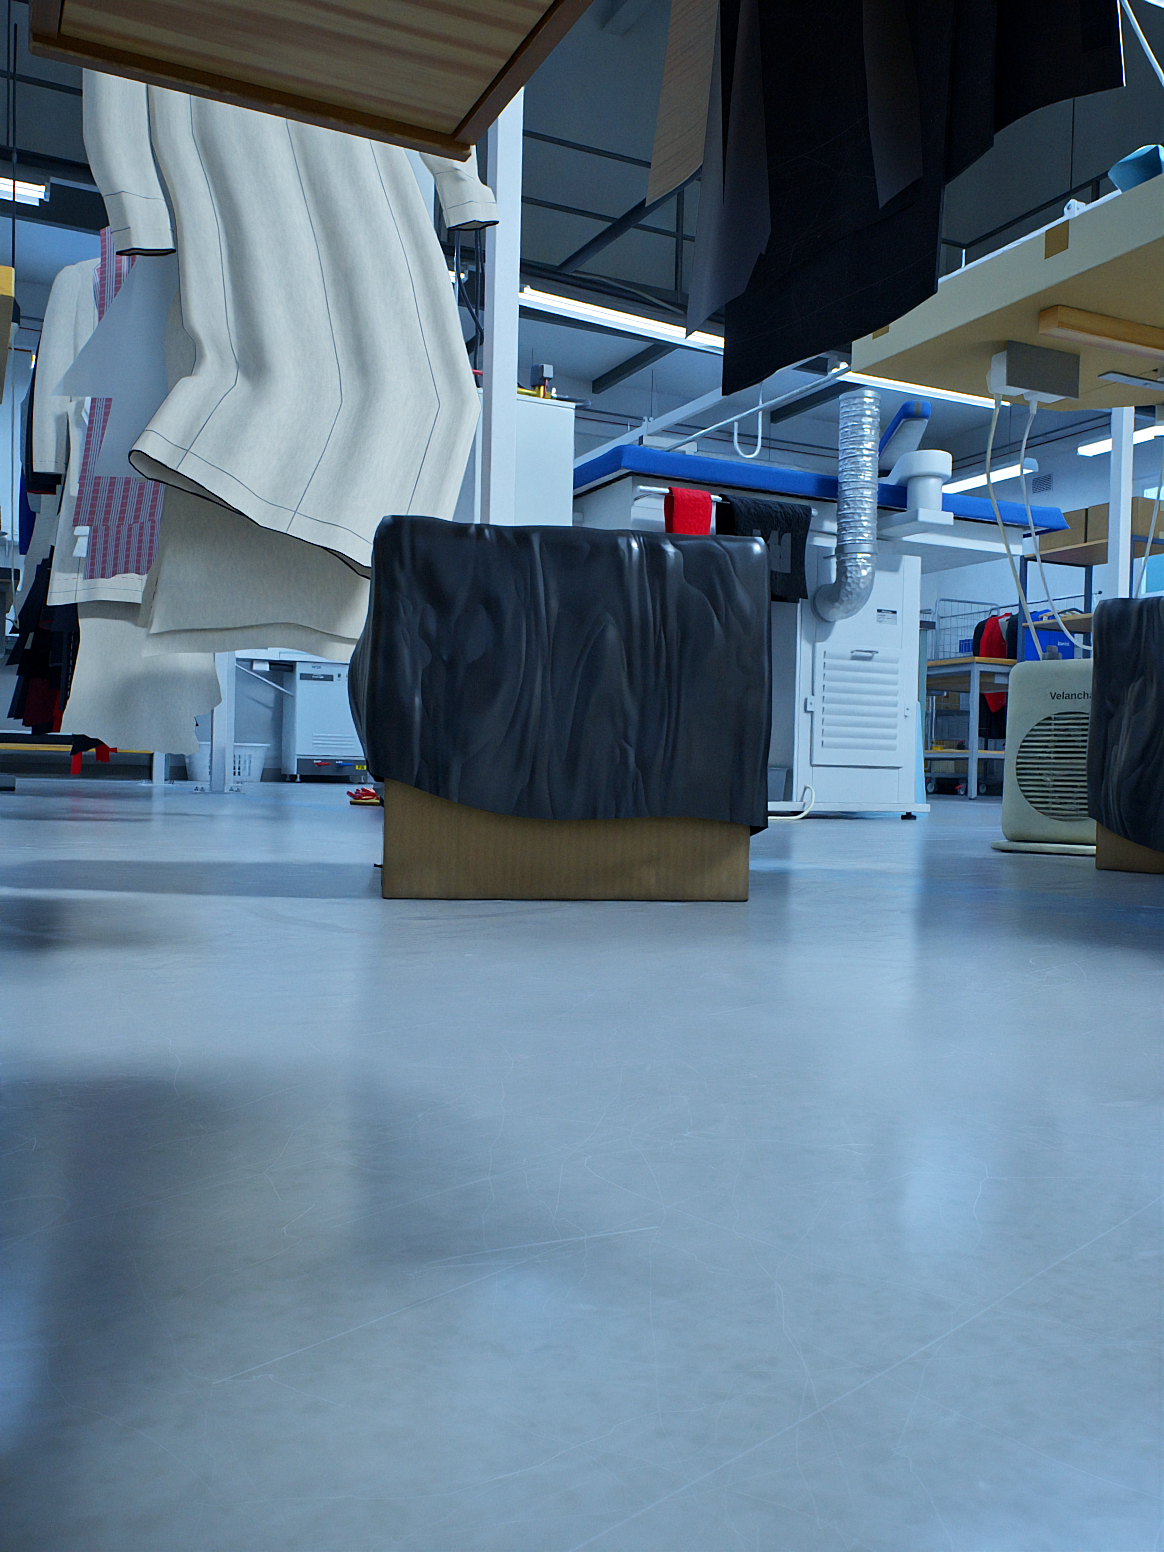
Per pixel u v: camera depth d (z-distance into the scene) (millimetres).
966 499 3622
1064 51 659
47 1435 205
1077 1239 303
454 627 1052
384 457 2118
